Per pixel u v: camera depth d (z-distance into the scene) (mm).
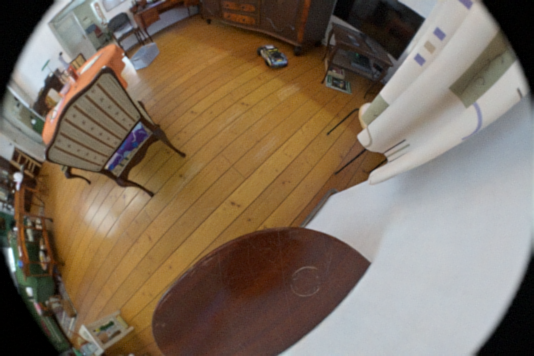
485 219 61
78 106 248
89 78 434
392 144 301
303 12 983
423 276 120
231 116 1237
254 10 1212
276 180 1095
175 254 902
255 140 1179
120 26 1112
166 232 943
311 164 1143
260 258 245
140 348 518
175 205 1005
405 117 206
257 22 1378
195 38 1707
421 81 138
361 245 334
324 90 1391
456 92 101
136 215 955
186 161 1105
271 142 1179
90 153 409
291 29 1250
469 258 62
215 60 1485
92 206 920
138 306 712
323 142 1204
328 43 1308
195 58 1509
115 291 711
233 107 1267
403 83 210
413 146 253
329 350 133
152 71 1454
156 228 944
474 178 108
